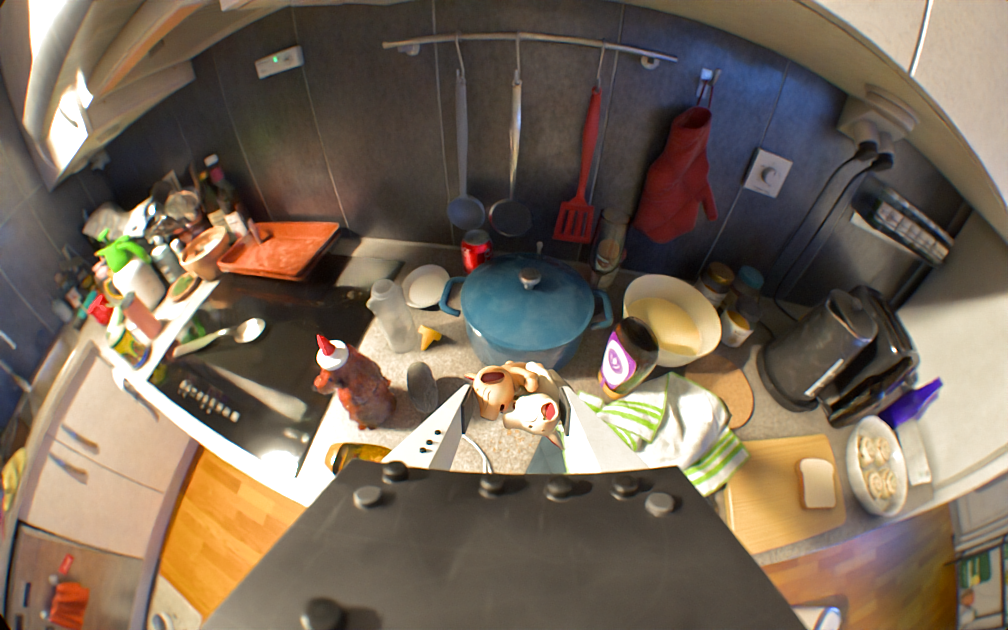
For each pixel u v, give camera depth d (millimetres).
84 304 501
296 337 534
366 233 743
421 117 499
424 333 516
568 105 447
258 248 711
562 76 411
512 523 51
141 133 492
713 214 493
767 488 340
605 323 469
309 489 357
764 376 482
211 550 750
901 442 320
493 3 332
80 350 423
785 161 392
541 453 411
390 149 557
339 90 461
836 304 351
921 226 324
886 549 582
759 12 143
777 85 312
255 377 466
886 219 341
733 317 550
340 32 371
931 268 376
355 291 622
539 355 431
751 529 302
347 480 60
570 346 448
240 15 259
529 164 545
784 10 110
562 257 700
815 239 490
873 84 132
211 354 488
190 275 651
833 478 314
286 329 546
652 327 524
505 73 421
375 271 666
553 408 162
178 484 888
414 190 627
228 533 834
